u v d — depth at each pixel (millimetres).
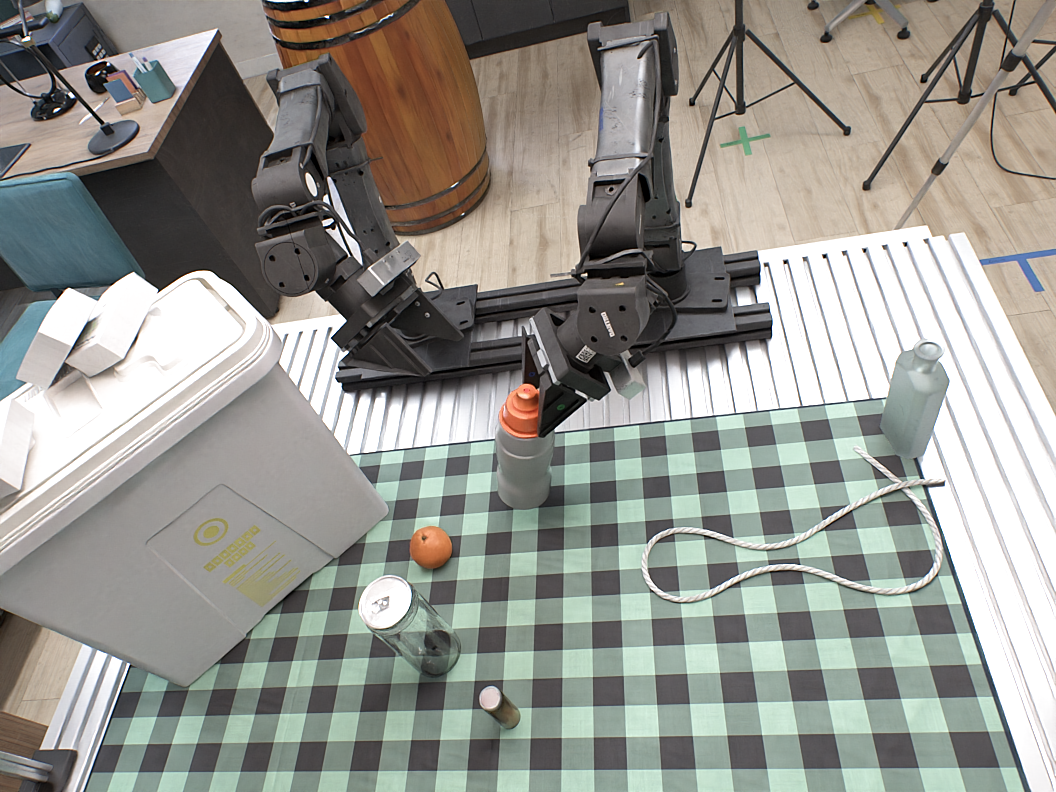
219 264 2496
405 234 2806
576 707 850
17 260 2186
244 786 888
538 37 3466
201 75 2445
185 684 979
